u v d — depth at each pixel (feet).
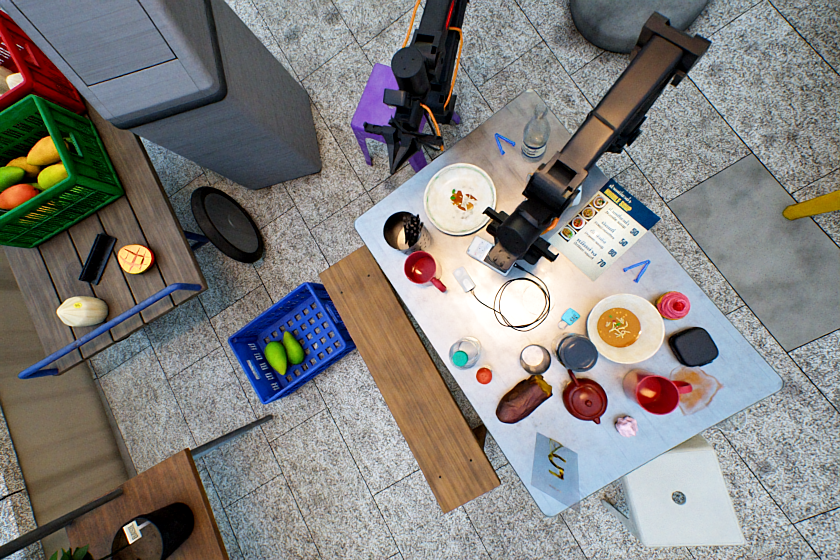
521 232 2.135
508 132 3.411
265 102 4.397
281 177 5.534
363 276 4.342
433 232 3.477
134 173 4.572
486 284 3.348
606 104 1.923
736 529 3.486
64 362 4.552
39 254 4.738
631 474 3.665
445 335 3.385
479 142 3.456
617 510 4.138
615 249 3.155
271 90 4.608
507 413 3.048
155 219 4.472
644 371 2.924
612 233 3.169
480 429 4.704
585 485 3.077
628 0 4.613
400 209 3.556
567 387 3.031
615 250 3.154
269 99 4.507
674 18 4.528
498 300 3.317
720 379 2.953
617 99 1.906
